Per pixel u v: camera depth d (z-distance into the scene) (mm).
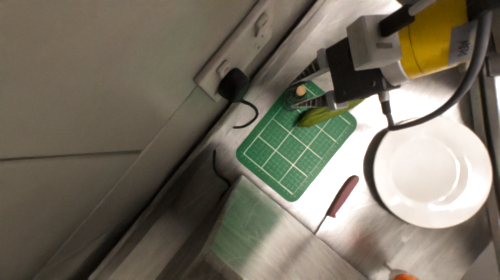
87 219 186
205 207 397
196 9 116
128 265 395
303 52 404
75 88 88
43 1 62
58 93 83
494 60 356
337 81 227
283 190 396
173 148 249
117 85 105
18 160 93
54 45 71
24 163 94
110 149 139
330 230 396
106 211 209
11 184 96
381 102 211
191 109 212
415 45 159
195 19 121
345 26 405
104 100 105
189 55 141
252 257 140
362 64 139
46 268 190
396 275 345
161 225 396
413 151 392
